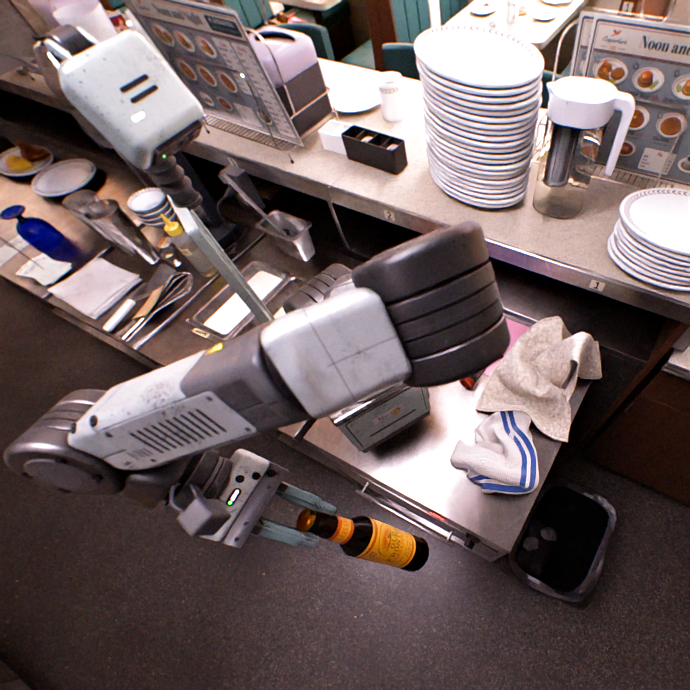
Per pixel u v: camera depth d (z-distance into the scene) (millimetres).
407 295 205
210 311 1095
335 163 1014
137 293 1120
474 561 1571
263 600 1538
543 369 863
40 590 1592
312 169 1006
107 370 2097
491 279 227
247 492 349
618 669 1384
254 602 1536
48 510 1748
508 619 1471
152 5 814
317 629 1483
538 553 1569
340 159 1021
